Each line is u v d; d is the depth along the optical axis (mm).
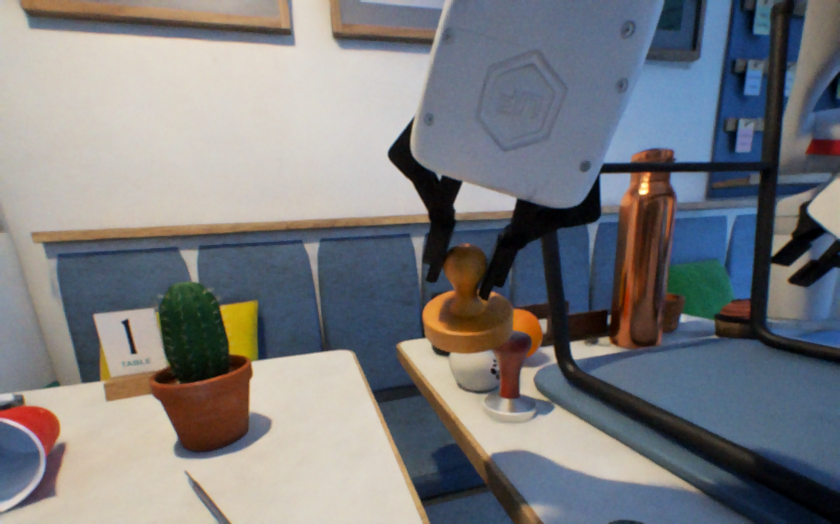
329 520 274
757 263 532
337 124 1033
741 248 1427
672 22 1206
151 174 949
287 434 397
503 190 207
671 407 384
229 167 990
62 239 862
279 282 1022
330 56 991
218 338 367
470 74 182
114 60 879
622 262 582
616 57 168
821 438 319
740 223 1407
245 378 379
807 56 544
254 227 960
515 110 186
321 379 544
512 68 177
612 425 358
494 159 199
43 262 933
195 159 966
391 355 1134
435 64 185
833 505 223
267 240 998
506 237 239
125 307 938
